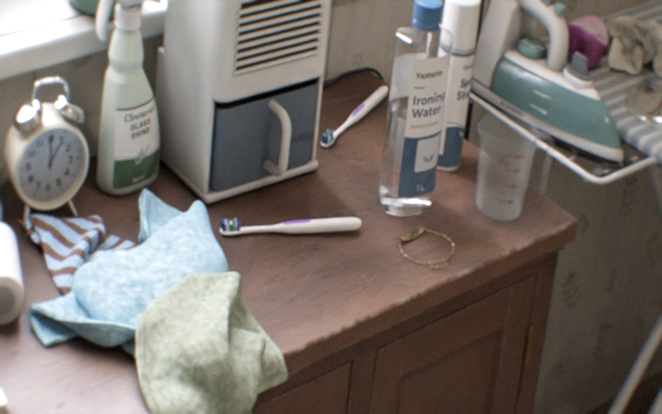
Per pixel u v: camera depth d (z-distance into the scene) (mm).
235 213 2159
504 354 2284
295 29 2142
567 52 2690
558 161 2422
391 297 2053
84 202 2130
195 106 2138
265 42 2113
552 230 2236
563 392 3323
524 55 2493
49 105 2056
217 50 2082
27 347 1871
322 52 2190
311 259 2096
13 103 2125
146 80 2126
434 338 2155
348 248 2129
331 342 1980
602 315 3326
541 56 2493
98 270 1930
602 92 2591
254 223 2146
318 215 2183
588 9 2932
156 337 1872
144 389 1820
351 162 2307
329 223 2141
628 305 3384
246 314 1956
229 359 1848
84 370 1852
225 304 1893
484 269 2150
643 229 3322
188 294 1922
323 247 2123
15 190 2130
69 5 2169
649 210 3313
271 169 2182
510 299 2248
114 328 1869
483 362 2262
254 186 2200
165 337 1873
